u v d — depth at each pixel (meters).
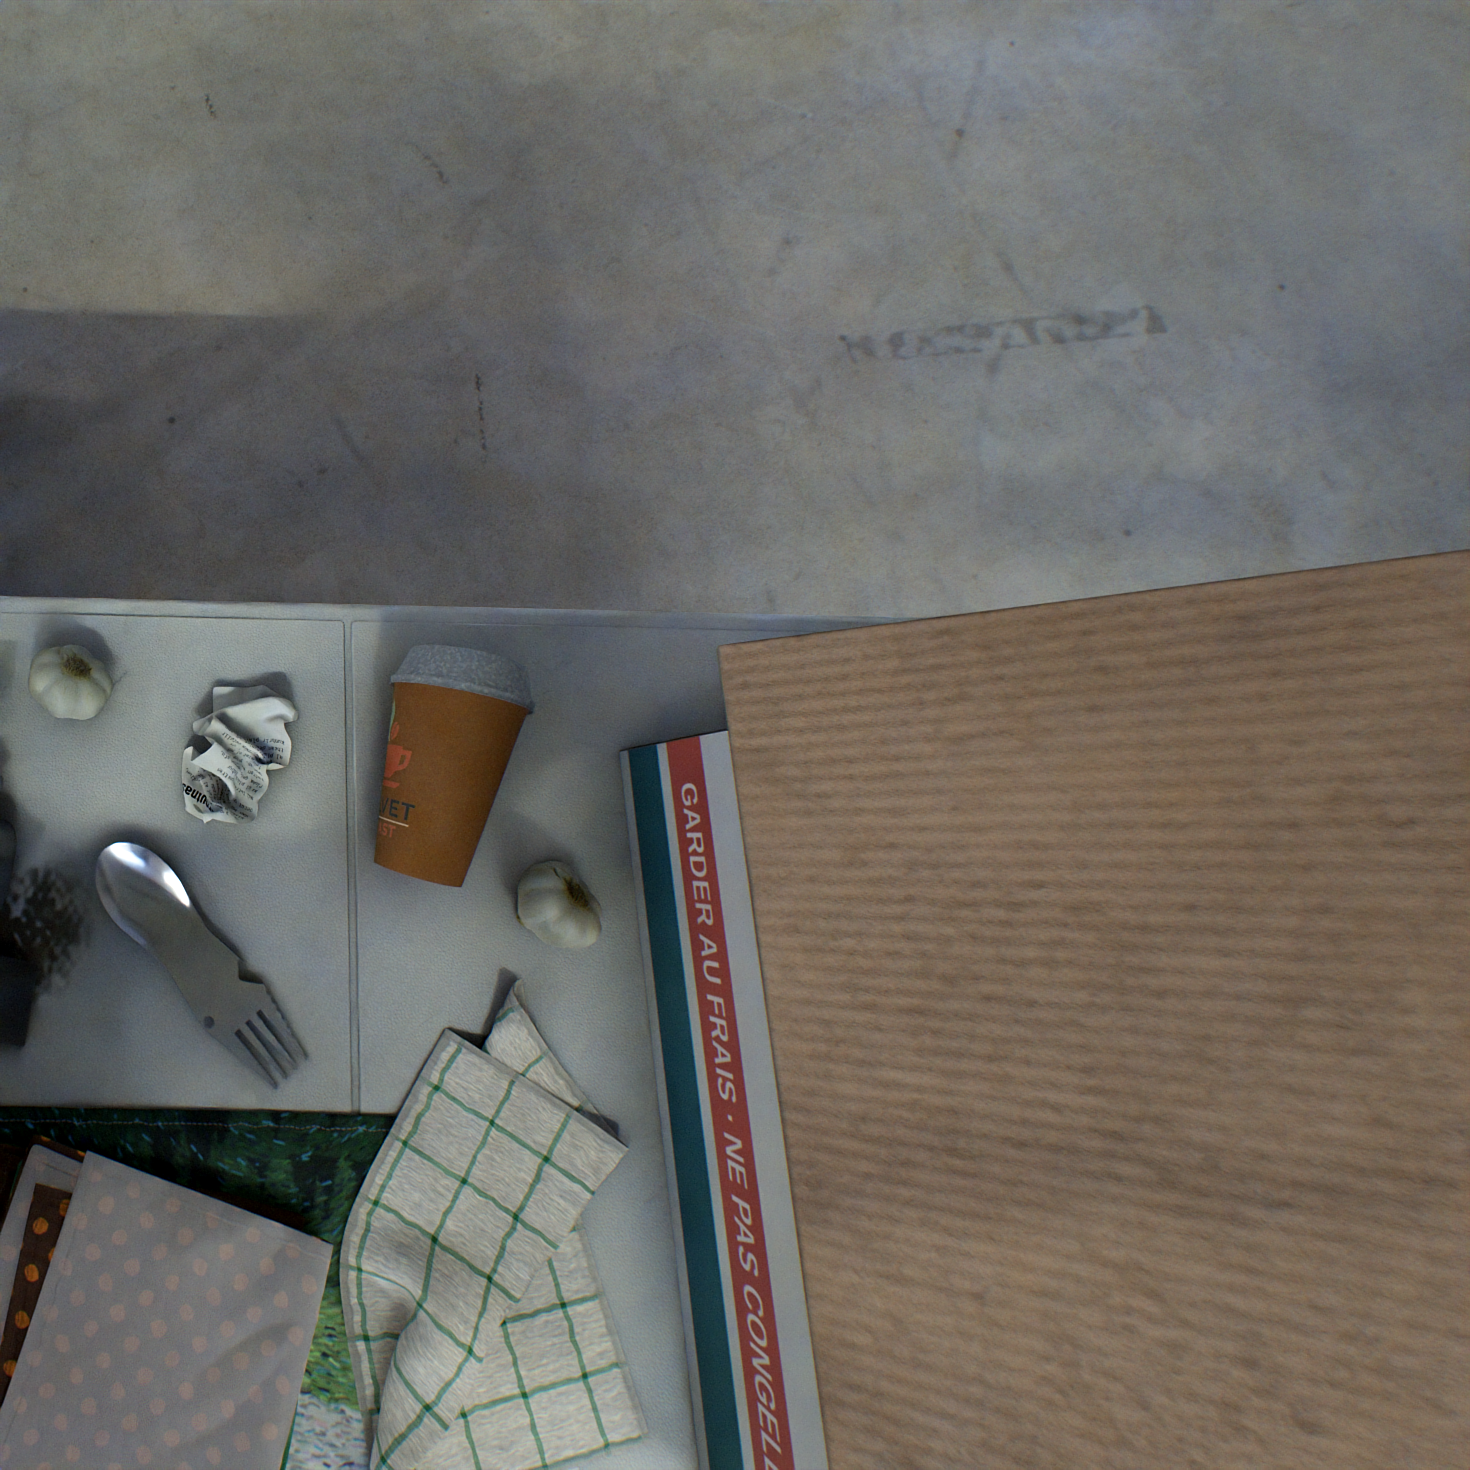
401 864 0.399
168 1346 0.383
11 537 1.089
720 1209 0.373
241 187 1.186
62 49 1.230
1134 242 1.167
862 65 1.222
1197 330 1.141
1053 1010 0.154
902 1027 0.166
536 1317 0.400
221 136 1.202
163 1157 0.414
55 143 1.200
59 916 0.437
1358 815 0.136
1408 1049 0.130
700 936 0.385
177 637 0.465
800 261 1.162
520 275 1.159
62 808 0.447
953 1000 0.162
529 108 1.209
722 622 0.468
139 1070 0.423
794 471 1.104
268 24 1.237
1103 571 1.078
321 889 0.439
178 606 0.470
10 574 1.079
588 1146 0.410
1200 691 0.148
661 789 0.414
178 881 0.432
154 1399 0.379
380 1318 0.400
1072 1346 0.147
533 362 1.134
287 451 1.111
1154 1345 0.141
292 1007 0.428
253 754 0.447
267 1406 0.374
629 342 1.140
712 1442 0.380
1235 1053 0.140
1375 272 1.158
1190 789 0.147
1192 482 1.100
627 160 1.193
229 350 1.138
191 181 1.188
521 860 0.442
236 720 0.446
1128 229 1.171
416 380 1.130
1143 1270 0.143
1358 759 0.137
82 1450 0.375
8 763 0.452
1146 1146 0.145
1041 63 1.222
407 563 1.081
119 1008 0.428
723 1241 0.371
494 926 0.436
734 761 0.190
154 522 1.092
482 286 1.156
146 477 1.104
